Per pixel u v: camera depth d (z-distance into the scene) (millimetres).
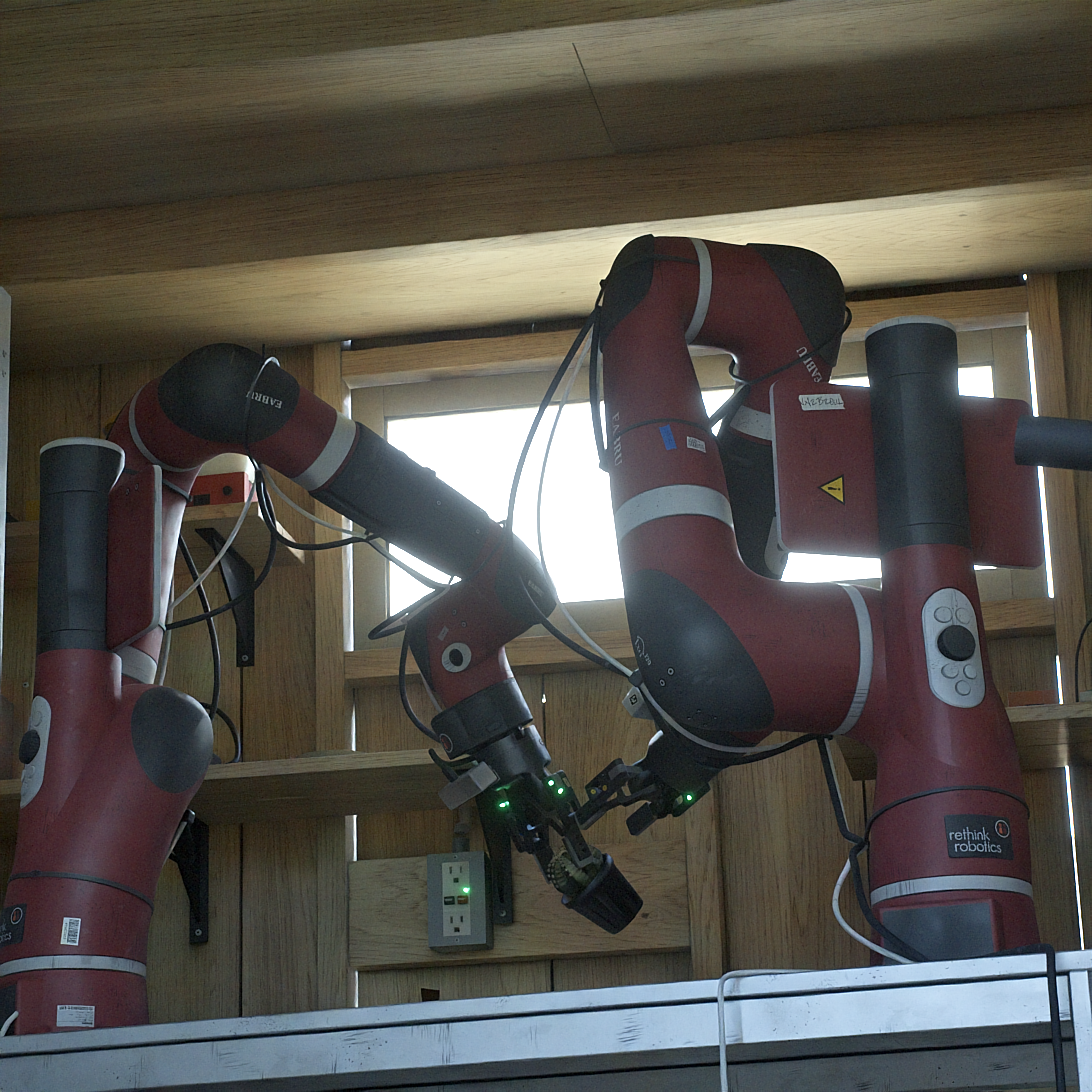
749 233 3617
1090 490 3723
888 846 2477
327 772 3491
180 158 3366
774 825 3672
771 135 3352
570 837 3216
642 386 2672
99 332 3867
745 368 2836
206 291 3744
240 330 3874
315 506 3860
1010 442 2673
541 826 3289
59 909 2693
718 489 2632
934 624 2528
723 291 2764
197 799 3609
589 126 3316
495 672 3251
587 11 2896
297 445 3027
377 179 3435
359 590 3849
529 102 3253
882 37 3130
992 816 2464
